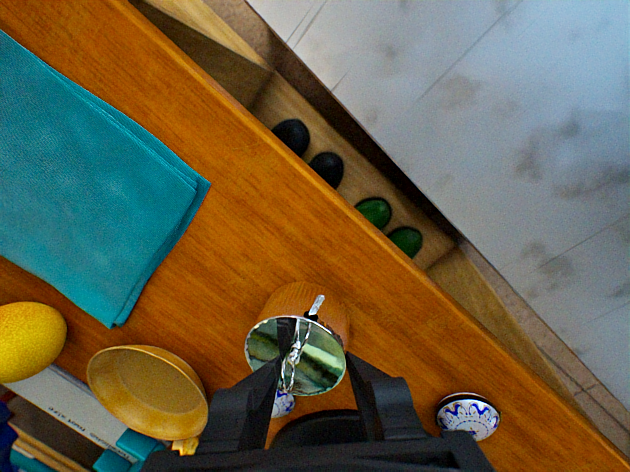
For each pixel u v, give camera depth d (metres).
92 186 0.235
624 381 0.236
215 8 0.807
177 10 0.471
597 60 0.158
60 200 0.246
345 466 0.100
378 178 0.832
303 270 0.240
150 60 0.194
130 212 0.239
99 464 0.385
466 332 0.238
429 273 0.883
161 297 0.280
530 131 0.177
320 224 0.221
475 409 0.248
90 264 0.270
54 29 0.196
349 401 0.294
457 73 0.171
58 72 0.205
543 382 0.262
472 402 0.250
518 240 0.204
